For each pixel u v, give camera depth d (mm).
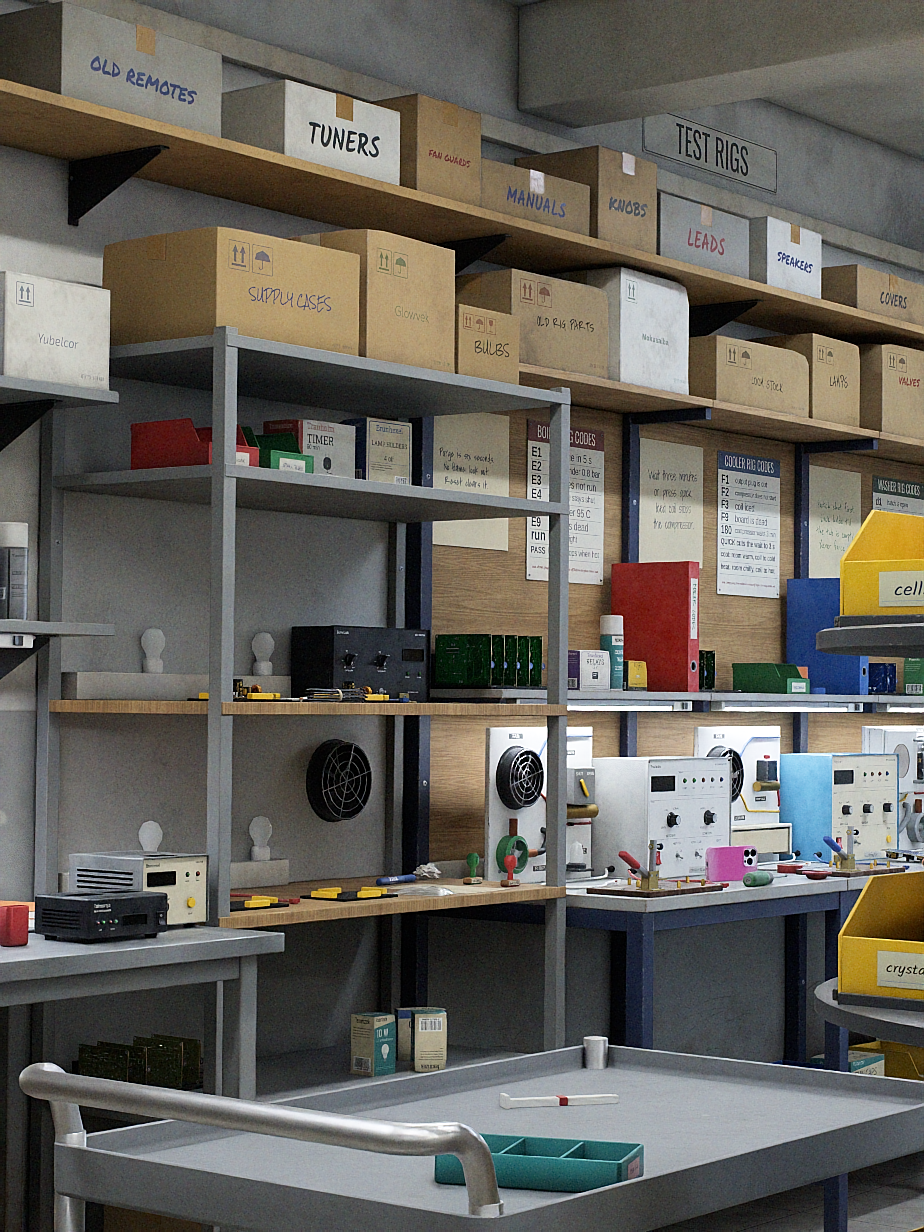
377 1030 4594
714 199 6135
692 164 6106
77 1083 1847
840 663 6257
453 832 5287
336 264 4432
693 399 5618
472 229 5066
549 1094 2345
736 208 6216
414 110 4851
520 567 5489
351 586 5042
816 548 6520
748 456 6256
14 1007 4237
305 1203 1776
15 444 4353
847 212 6727
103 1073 4334
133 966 3667
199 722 4686
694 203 5625
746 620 6243
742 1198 1931
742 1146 2081
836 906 5402
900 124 6644
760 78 5229
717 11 5215
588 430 5700
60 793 4404
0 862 4313
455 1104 2282
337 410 5039
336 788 4962
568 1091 2365
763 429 6133
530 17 5524
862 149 6798
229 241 4230
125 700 4241
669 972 5982
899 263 6904
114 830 4508
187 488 4358
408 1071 4656
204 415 4731
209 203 4750
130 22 4548
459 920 5335
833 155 6670
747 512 6248
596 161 5325
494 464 5414
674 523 5981
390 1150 1658
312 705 4273
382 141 4759
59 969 3550
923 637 1593
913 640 1600
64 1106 1937
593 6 5417
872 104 6425
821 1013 1723
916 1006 1651
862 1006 1675
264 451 4338
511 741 5151
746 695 5782
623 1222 1801
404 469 4707
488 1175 1681
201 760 4689
